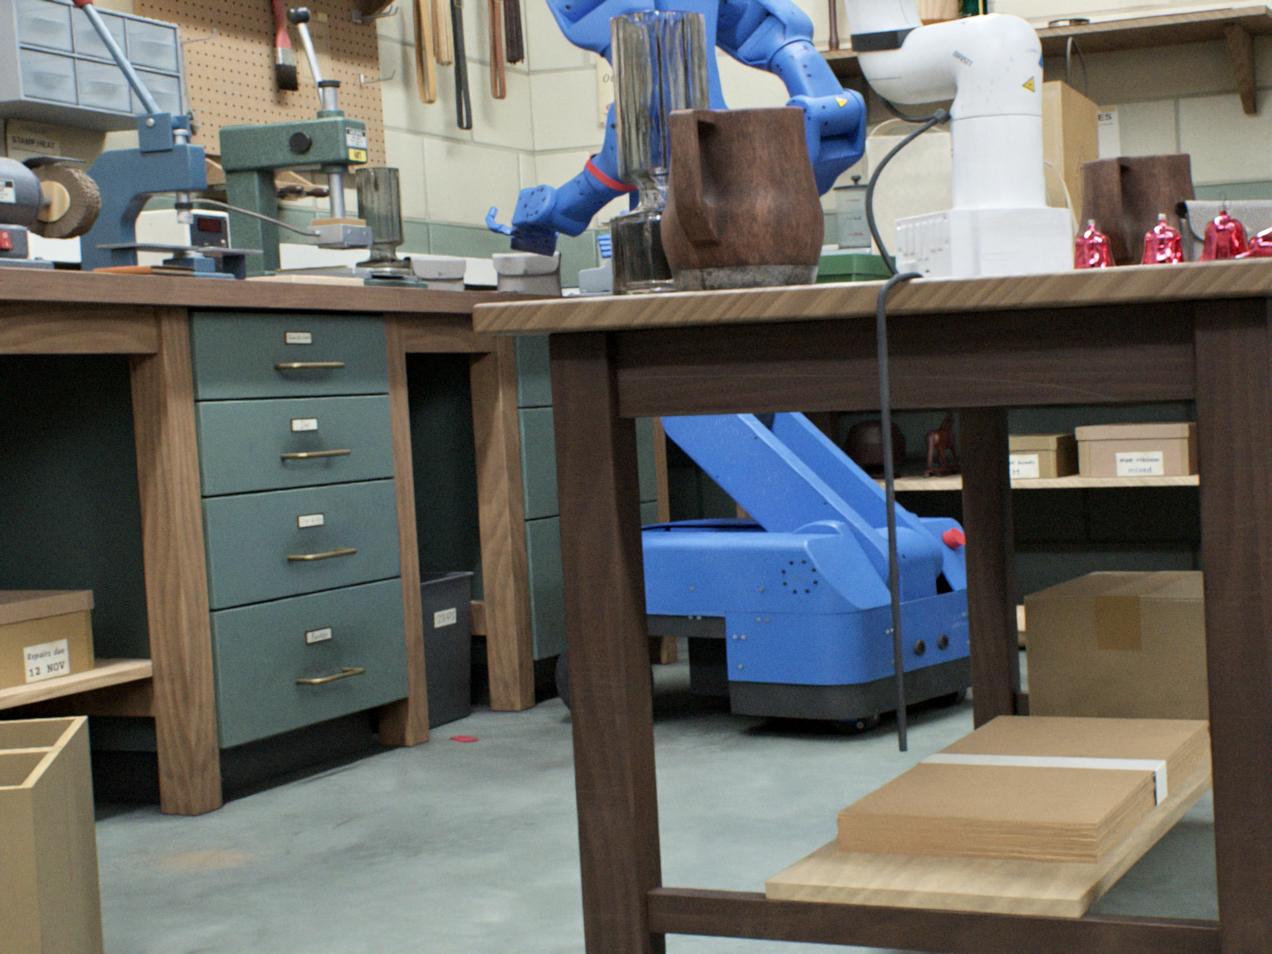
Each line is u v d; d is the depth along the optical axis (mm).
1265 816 1622
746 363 1769
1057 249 1958
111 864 2791
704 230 1748
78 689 2959
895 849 1878
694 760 3378
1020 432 4940
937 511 5031
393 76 4565
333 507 3412
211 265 3287
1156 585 2545
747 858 2670
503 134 5218
